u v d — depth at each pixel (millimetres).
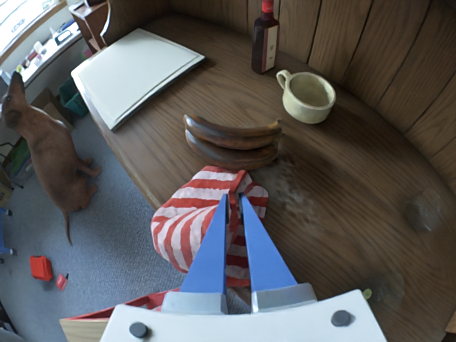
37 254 972
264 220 278
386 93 302
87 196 1178
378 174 290
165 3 593
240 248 254
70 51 1561
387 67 265
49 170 856
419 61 197
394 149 308
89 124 1535
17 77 541
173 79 431
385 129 331
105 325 278
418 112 256
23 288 777
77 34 1022
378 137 324
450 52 129
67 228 1078
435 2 99
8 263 868
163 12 618
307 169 309
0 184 1101
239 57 451
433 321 103
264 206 283
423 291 160
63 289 860
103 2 580
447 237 194
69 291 860
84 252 1017
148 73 434
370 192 277
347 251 239
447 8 84
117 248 1039
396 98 288
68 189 1014
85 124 1541
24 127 652
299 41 392
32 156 769
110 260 999
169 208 283
